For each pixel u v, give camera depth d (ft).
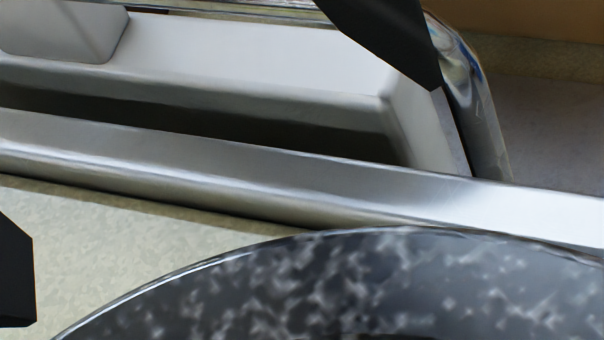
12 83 1.363
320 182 0.967
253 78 1.170
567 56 2.441
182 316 0.596
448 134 2.400
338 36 1.164
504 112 2.384
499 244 0.559
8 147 1.111
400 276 0.567
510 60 2.484
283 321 0.575
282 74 1.160
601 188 2.214
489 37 2.537
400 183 0.941
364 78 1.123
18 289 0.356
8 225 0.368
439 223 0.909
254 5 0.886
